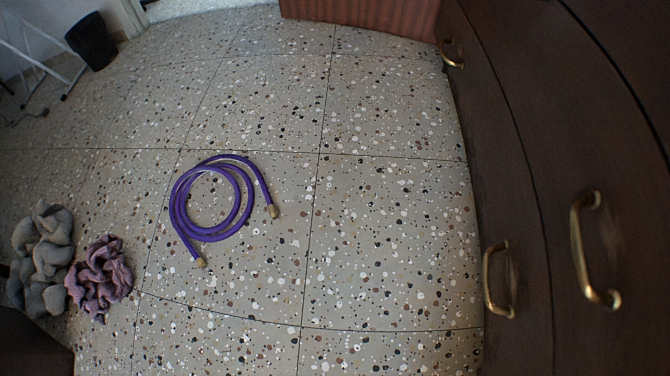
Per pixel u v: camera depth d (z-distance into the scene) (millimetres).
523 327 251
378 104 725
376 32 898
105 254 497
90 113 791
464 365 417
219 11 1051
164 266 527
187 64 862
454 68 554
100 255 495
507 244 323
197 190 617
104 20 904
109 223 576
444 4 581
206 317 478
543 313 221
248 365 434
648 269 101
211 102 756
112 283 496
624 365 94
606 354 117
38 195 622
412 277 512
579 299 172
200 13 1064
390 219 572
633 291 111
